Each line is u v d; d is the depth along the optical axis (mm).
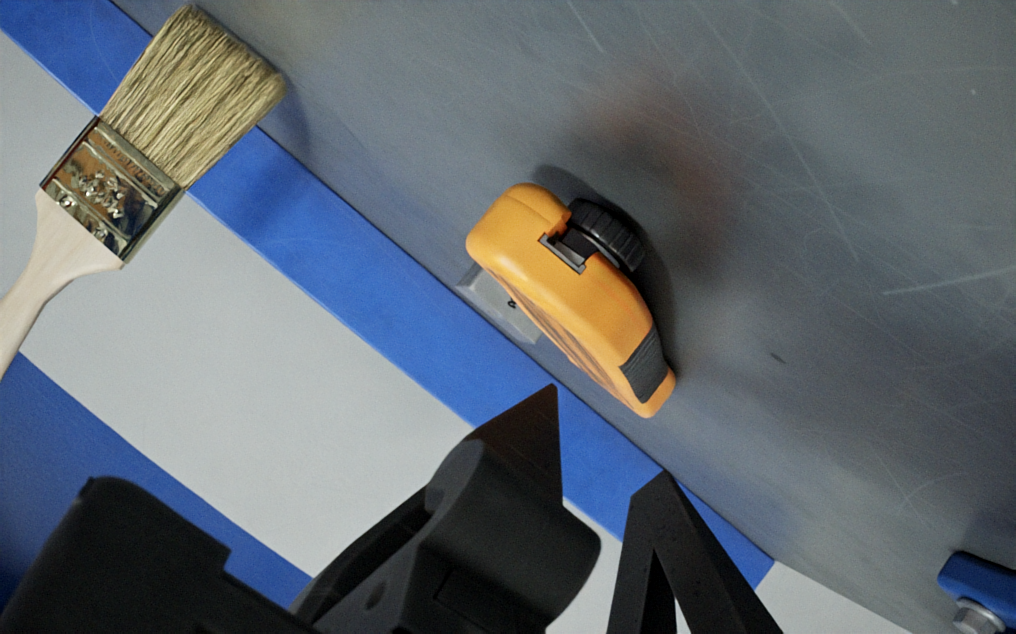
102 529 71
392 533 137
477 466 100
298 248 534
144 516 75
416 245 501
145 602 68
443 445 593
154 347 533
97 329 521
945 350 153
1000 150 96
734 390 289
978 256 119
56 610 62
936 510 242
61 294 513
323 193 536
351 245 543
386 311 552
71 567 66
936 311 143
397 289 553
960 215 114
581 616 631
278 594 565
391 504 585
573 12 143
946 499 226
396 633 86
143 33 496
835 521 361
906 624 479
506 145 231
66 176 319
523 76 182
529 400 154
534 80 180
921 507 251
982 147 98
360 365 573
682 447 476
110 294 523
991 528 218
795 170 138
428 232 434
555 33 154
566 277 205
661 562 164
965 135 99
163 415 537
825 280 166
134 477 533
